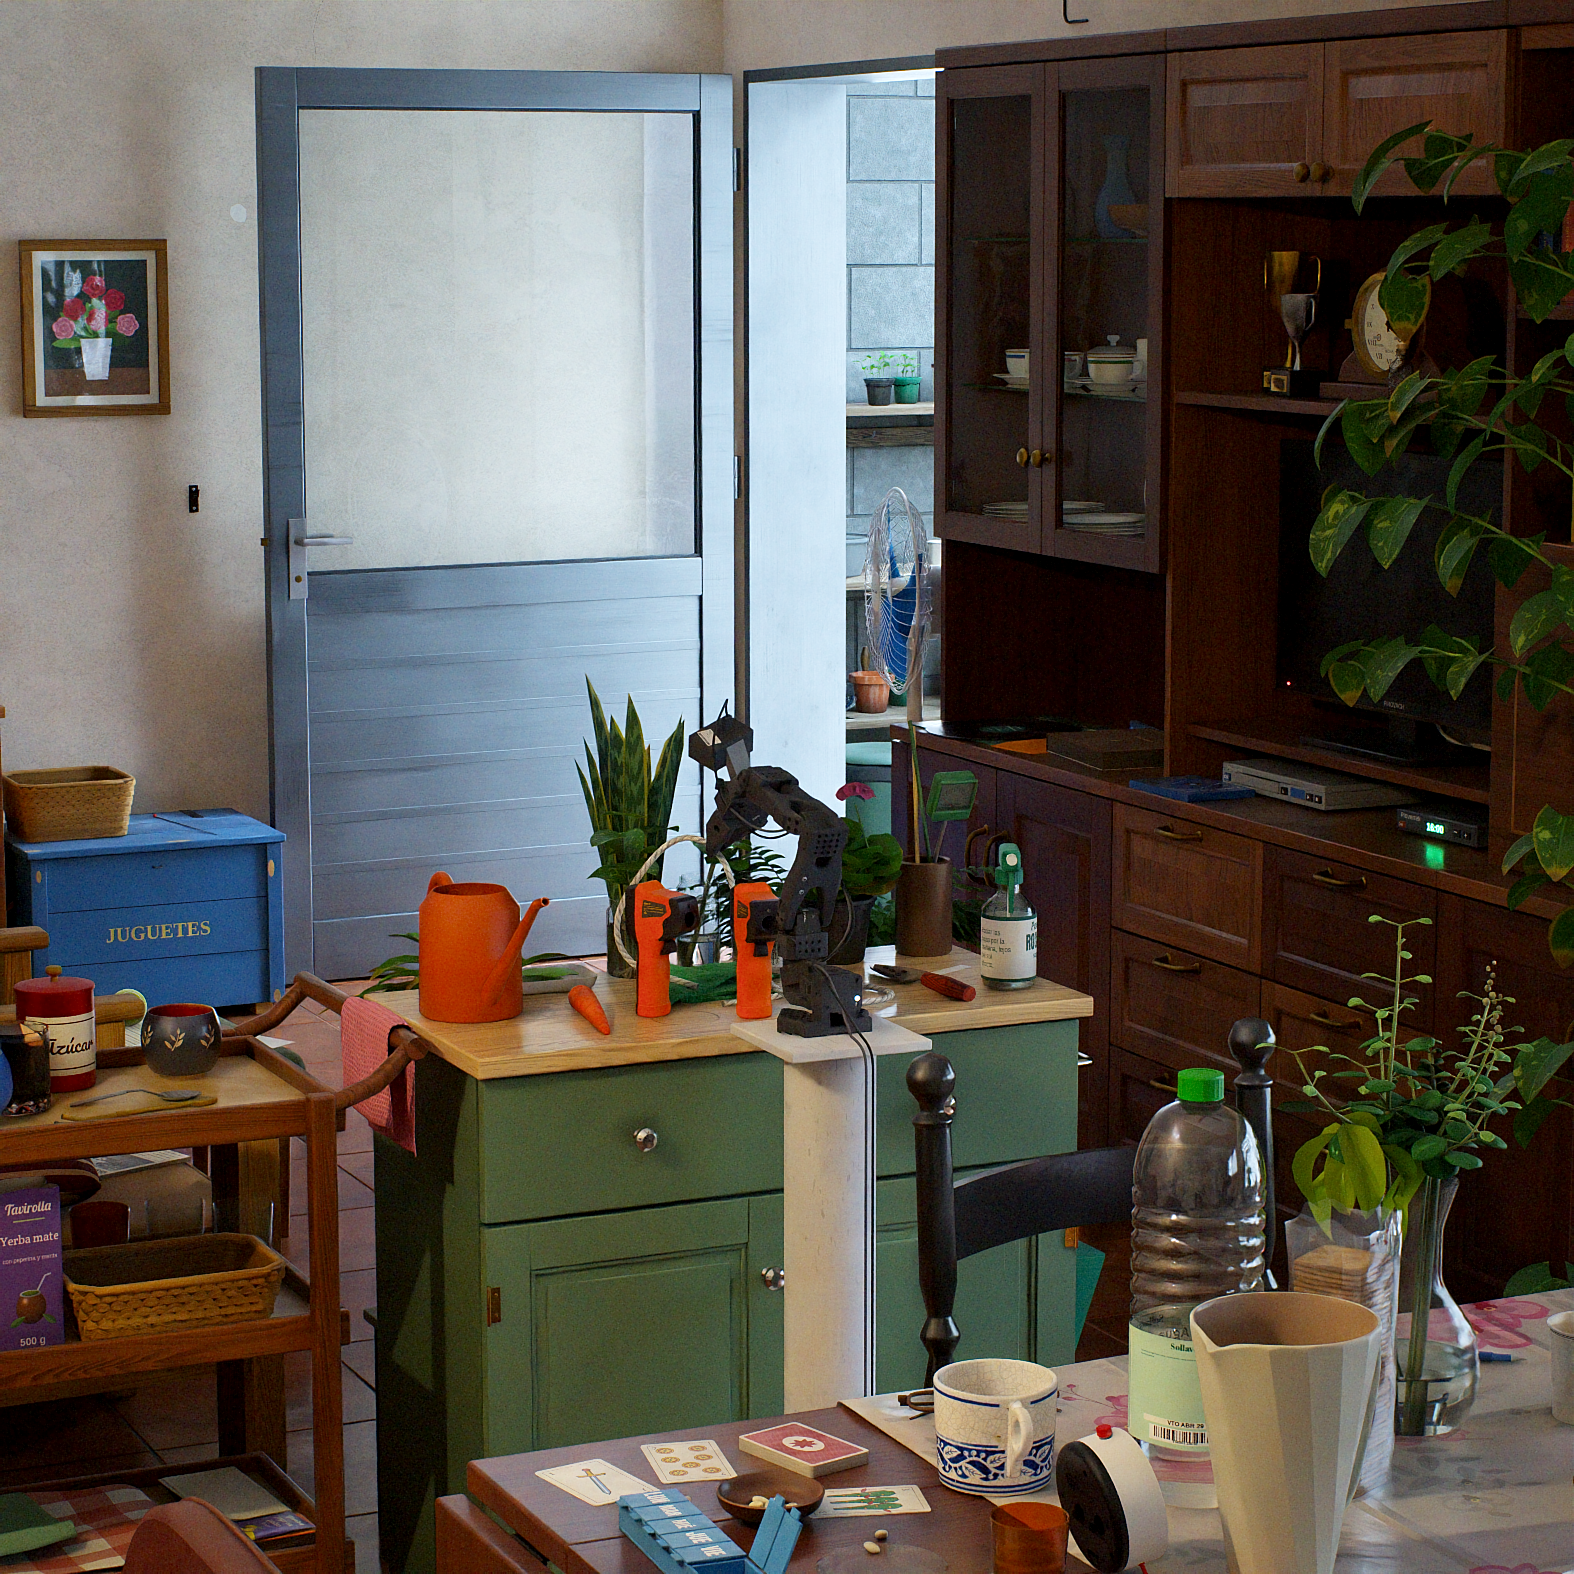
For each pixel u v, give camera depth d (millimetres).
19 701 8370
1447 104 5675
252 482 8531
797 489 8961
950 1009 4493
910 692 7605
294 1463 5285
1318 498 6366
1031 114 6839
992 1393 2985
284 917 8530
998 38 7656
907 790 7276
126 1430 5428
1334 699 6361
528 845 8798
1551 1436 3049
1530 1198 5514
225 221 8421
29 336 8244
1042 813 6789
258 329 8488
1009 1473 2900
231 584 8543
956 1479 2917
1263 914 6131
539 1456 3010
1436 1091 3014
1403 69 5777
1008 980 4592
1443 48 5673
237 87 8391
